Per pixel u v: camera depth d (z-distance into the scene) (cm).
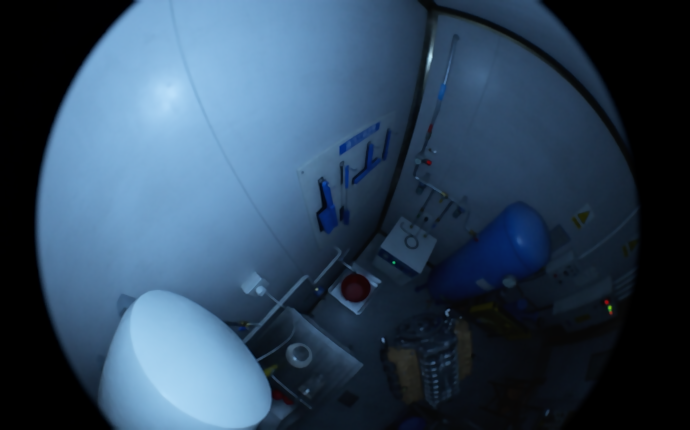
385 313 175.7
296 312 103.4
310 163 49.1
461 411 90.1
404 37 38.5
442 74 60.8
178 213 24.1
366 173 81.9
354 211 108.0
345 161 64.6
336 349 90.7
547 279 73.7
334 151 55.0
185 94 13.8
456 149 91.3
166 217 21.9
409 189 147.7
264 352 87.6
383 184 133.0
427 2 23.4
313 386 76.8
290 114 33.7
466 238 134.3
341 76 36.1
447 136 89.6
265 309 82.1
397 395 94.4
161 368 8.5
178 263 28.1
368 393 126.2
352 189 85.9
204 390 11.2
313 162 49.9
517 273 58.6
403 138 110.1
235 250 43.7
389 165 118.1
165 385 7.1
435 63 57.9
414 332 124.4
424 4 25.1
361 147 68.0
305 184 53.2
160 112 12.1
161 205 20.0
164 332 13.4
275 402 85.3
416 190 142.7
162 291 22.0
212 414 8.9
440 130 90.1
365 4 19.1
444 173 111.2
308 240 80.1
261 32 14.7
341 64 32.9
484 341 139.4
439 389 77.1
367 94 49.7
